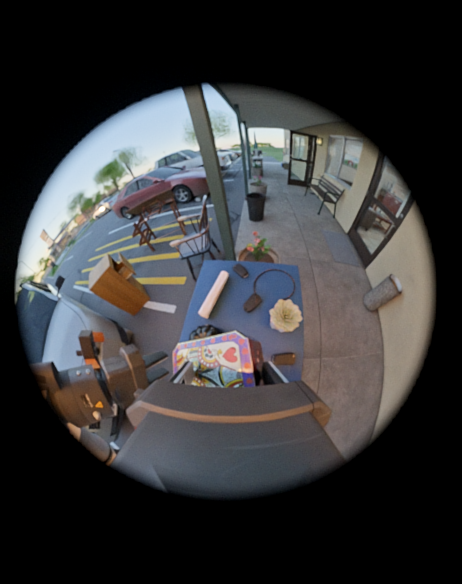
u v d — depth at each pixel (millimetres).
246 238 2078
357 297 1265
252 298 446
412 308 454
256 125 2393
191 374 112
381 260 1013
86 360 125
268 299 452
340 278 1453
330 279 1477
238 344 120
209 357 124
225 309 460
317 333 1202
